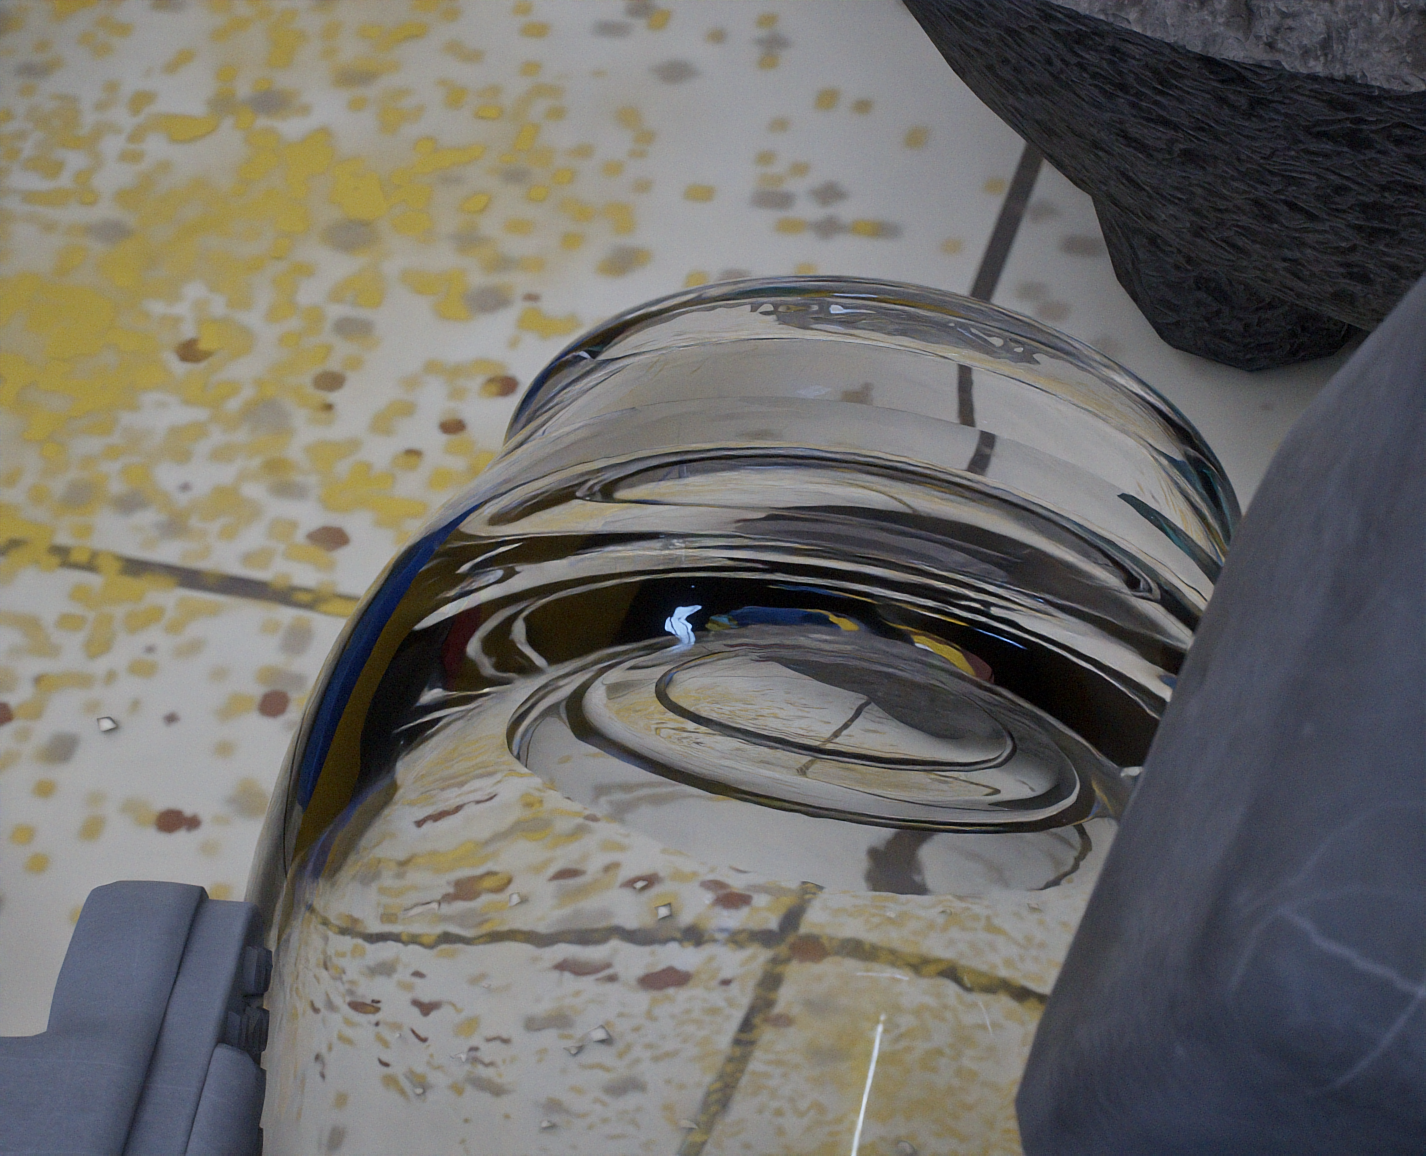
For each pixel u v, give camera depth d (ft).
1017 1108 0.351
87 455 1.635
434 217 1.654
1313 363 1.501
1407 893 0.288
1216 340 1.473
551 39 1.689
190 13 1.754
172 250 1.680
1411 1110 0.289
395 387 1.611
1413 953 0.287
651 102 1.656
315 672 1.547
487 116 1.673
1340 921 0.287
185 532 1.597
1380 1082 0.288
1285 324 1.459
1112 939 0.333
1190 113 1.140
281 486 1.597
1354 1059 0.288
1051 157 1.270
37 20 1.777
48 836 1.539
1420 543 0.298
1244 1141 0.310
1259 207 1.181
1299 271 1.215
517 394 1.593
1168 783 0.341
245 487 1.604
